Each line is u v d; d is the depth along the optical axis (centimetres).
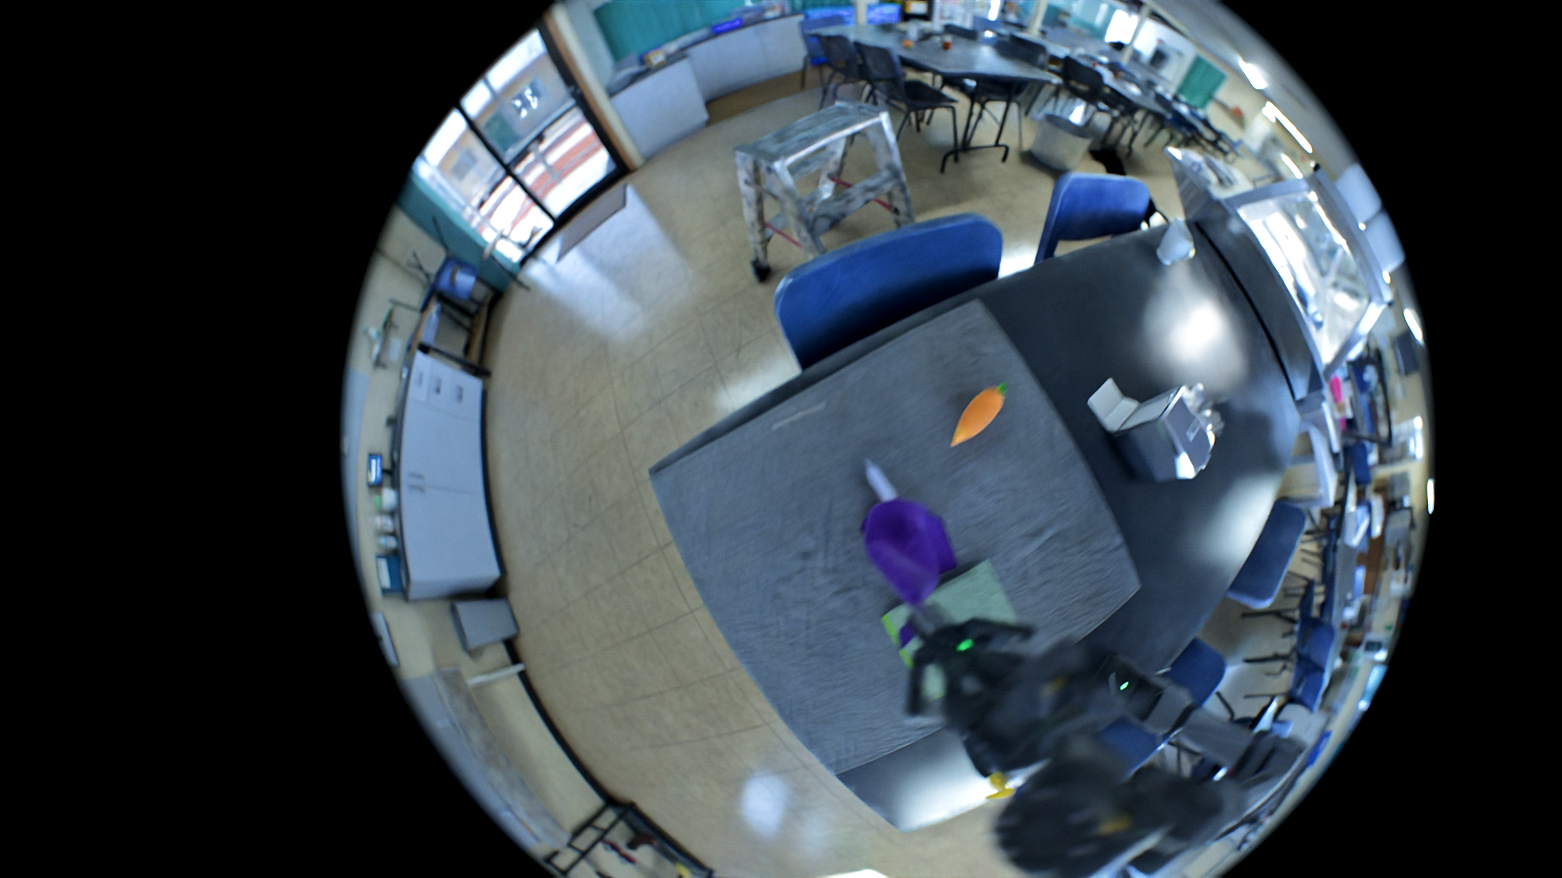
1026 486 47.1
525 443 117.6
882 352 50.6
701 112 155.2
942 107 115.1
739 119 174.6
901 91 101.1
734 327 131.5
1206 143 179.2
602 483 116.2
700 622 107.1
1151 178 178.8
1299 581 107.0
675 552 112.3
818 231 80.5
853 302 54.3
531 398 123.1
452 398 80.5
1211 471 48.4
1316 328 41.5
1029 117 183.7
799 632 42.2
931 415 48.9
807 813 86.3
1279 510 49.3
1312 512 85.9
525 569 102.9
